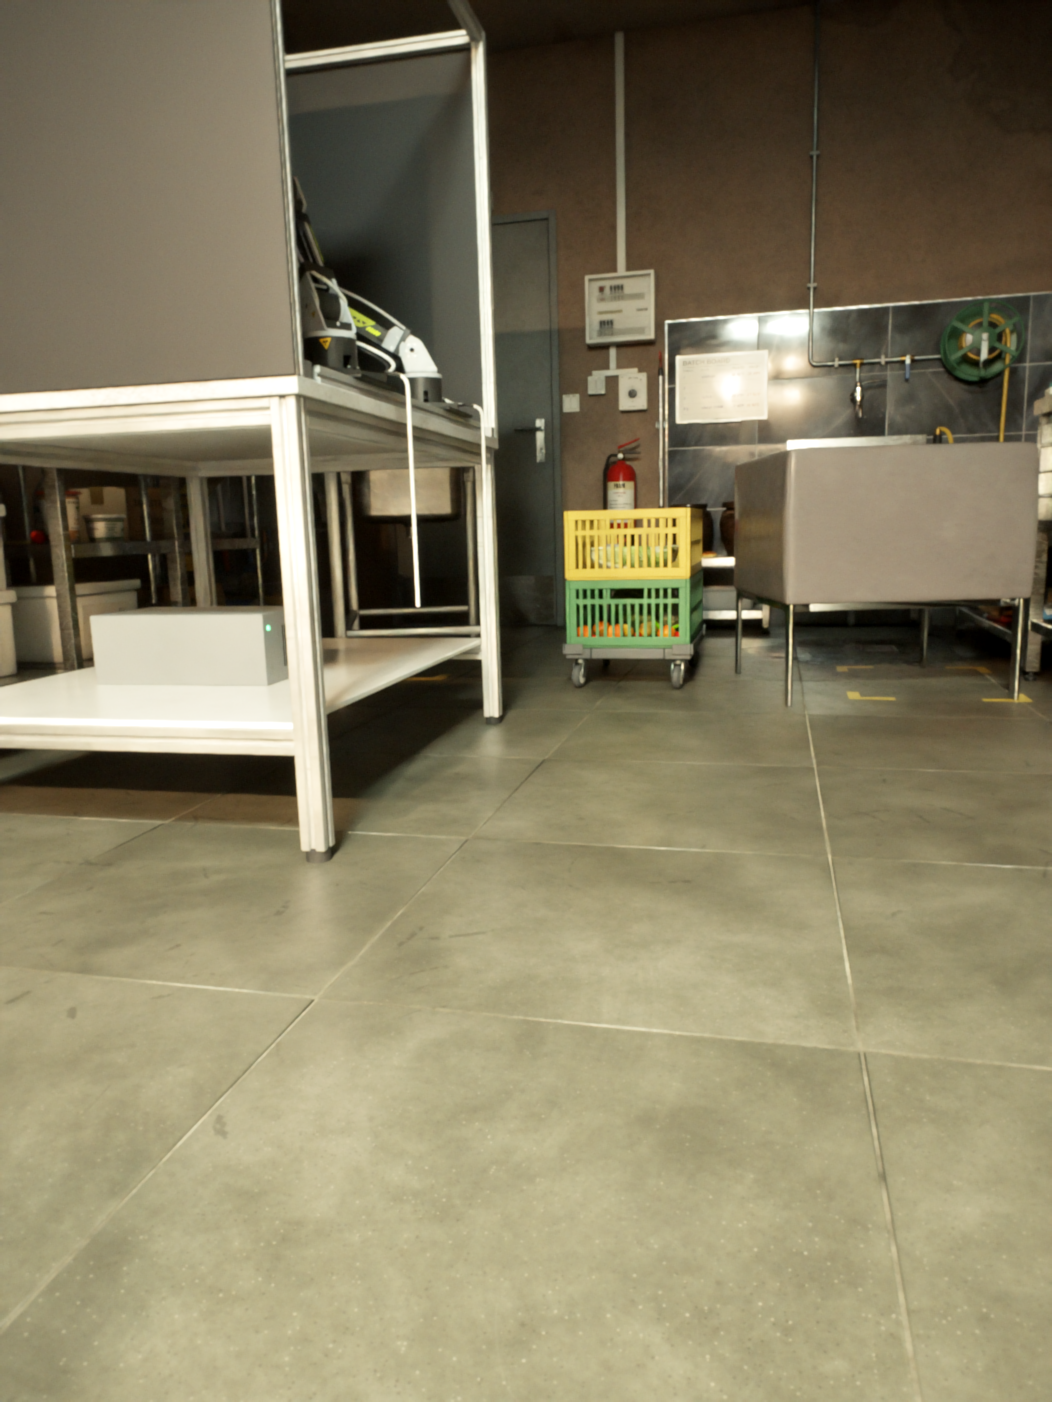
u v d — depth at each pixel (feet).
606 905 4.576
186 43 4.594
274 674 6.515
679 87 15.395
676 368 16.081
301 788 5.208
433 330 8.521
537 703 9.838
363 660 7.563
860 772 6.833
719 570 16.517
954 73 14.478
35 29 4.743
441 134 8.219
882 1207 2.525
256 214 4.664
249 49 4.535
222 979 3.924
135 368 4.938
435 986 3.813
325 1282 2.324
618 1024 3.485
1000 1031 3.365
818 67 14.776
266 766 7.493
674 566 12.085
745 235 15.541
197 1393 2.033
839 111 14.923
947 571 9.014
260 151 4.607
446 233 8.352
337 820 6.040
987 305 14.288
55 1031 3.546
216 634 6.434
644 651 10.404
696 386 16.054
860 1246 2.391
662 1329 2.162
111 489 10.464
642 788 6.575
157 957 4.146
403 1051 3.344
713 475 16.269
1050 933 4.136
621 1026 3.474
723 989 3.724
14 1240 2.493
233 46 4.549
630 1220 2.503
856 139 14.935
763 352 15.720
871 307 15.262
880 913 4.393
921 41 14.507
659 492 16.381
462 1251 2.412
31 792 6.913
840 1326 2.156
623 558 10.437
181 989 3.847
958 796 6.185
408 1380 2.050
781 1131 2.849
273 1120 2.971
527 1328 2.175
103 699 6.073
